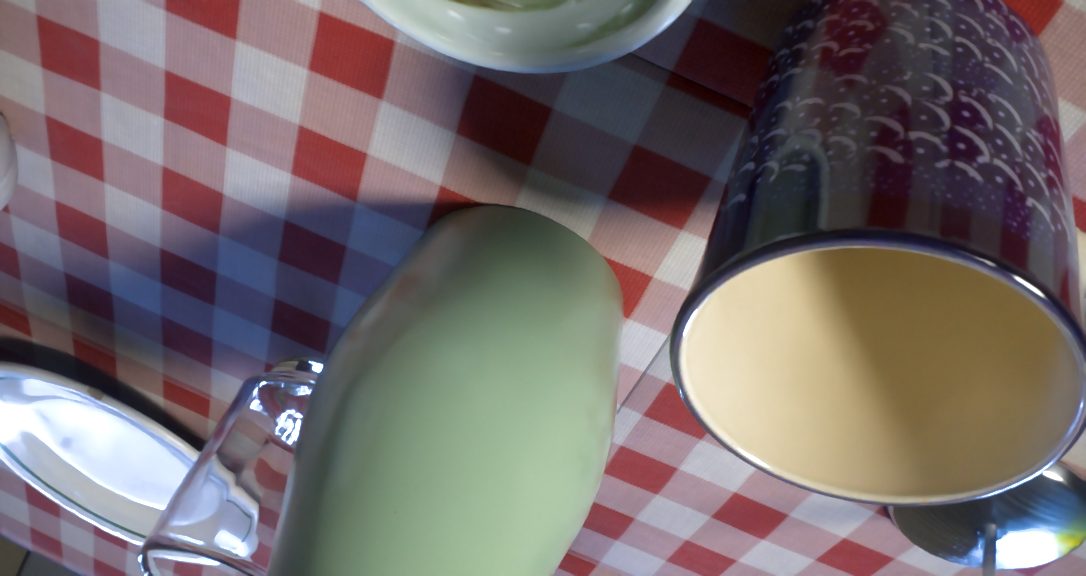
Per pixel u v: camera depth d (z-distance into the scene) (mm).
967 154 182
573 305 300
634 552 456
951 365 230
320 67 301
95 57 325
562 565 484
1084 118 240
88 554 643
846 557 412
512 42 251
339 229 353
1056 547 355
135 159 357
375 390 271
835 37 216
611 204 308
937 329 239
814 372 236
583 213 314
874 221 170
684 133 281
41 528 639
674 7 226
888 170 179
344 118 314
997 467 206
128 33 313
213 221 370
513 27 251
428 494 256
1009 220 174
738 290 230
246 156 339
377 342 282
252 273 386
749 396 225
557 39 247
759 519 409
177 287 408
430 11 252
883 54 205
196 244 383
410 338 278
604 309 313
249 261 381
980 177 179
